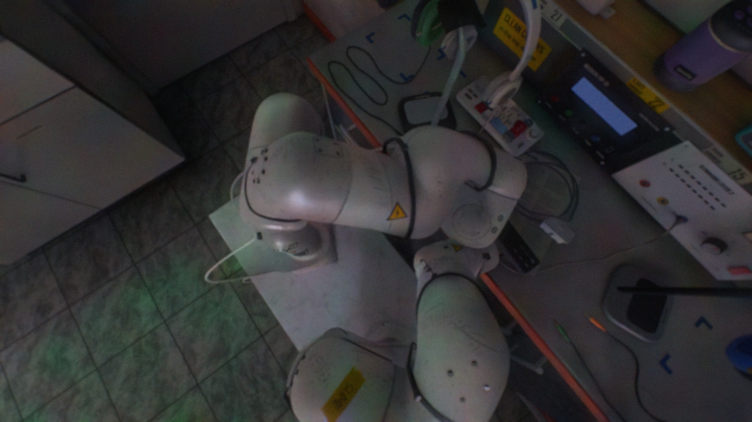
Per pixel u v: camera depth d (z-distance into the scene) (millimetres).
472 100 646
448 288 296
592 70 522
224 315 1368
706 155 463
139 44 1446
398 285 729
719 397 512
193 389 1282
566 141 646
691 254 582
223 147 1605
